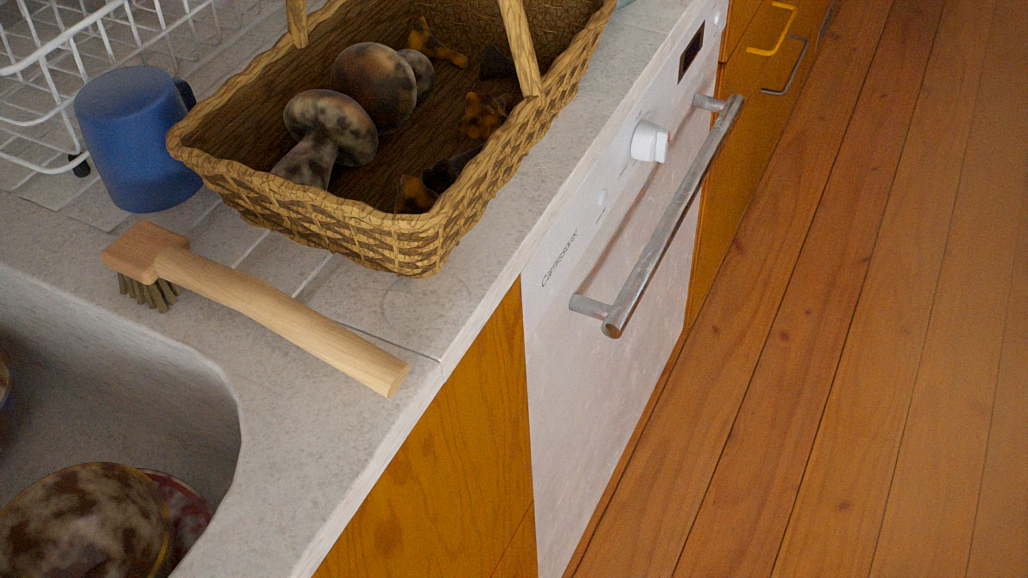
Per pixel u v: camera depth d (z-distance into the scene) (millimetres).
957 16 2490
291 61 710
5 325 741
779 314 1726
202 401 639
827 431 1531
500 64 771
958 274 1780
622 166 882
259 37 875
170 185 683
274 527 495
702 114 1178
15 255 665
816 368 1629
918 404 1561
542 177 702
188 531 651
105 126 635
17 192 724
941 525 1394
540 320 789
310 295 626
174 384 643
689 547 1392
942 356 1634
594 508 1319
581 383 1012
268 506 505
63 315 661
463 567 788
